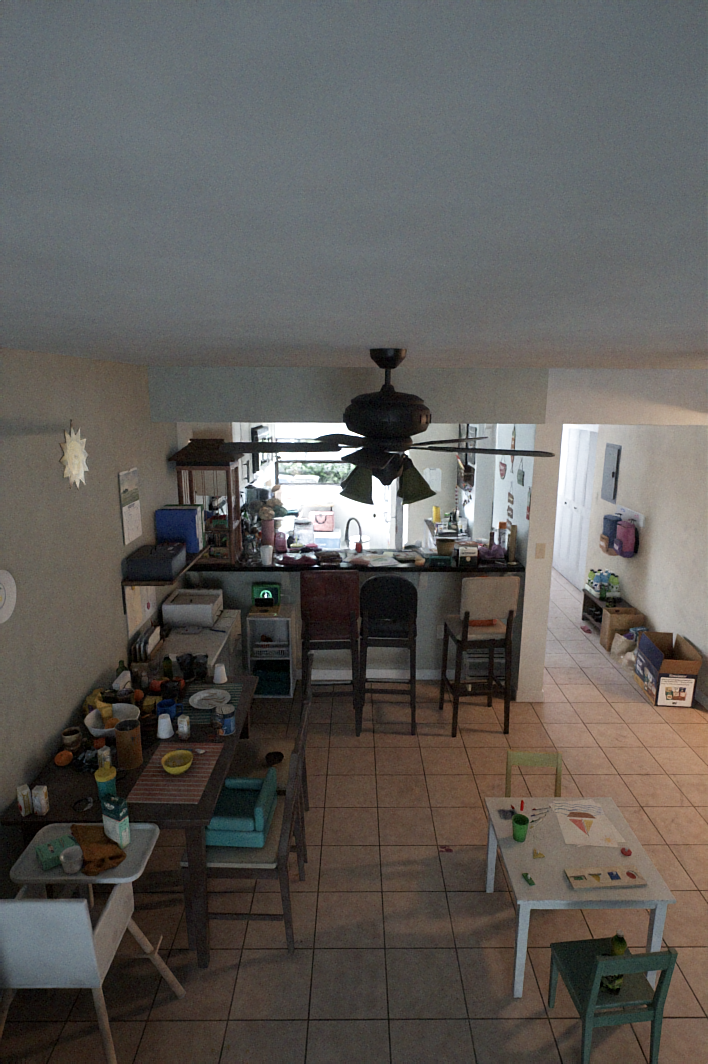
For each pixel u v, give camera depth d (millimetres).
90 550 3099
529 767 3886
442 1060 2176
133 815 2312
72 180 485
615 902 2273
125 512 3538
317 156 433
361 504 8969
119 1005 2364
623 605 5867
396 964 2541
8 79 328
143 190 508
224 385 3961
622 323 1438
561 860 2465
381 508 8986
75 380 2928
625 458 6043
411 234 644
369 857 3125
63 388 2808
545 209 554
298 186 496
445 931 2698
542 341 1942
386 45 294
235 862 2482
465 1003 2382
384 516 8484
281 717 4467
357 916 2773
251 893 2896
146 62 311
